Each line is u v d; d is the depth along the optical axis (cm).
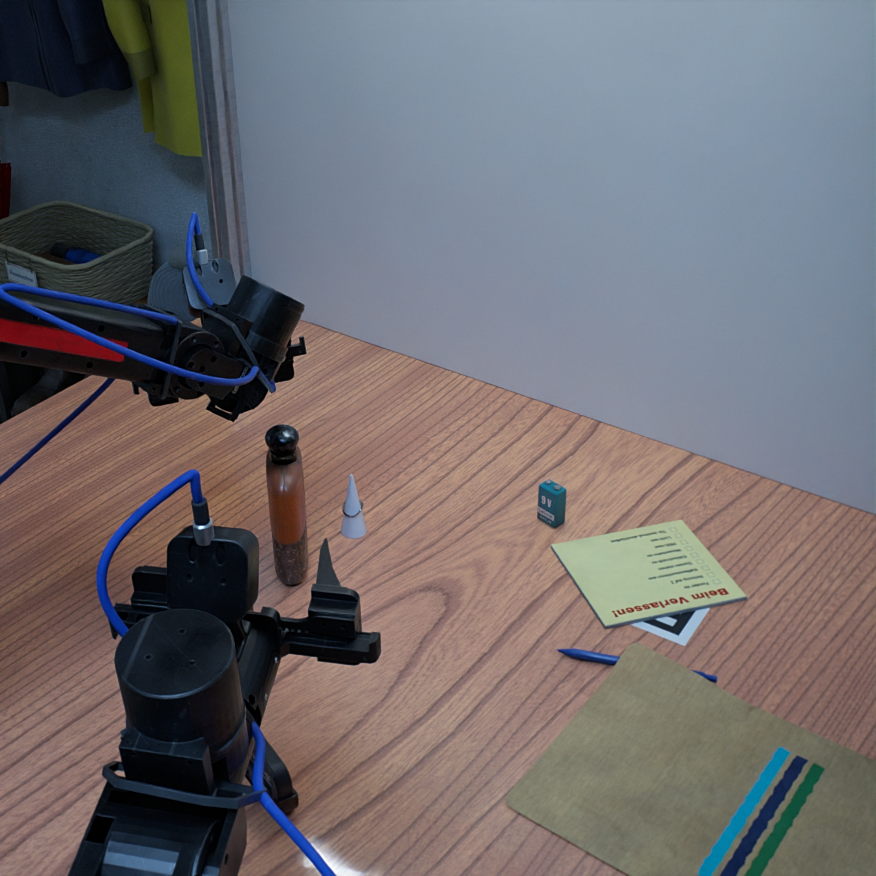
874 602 111.9
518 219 139.5
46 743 104.6
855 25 105.4
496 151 137.7
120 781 59.7
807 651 107.0
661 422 137.2
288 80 155.6
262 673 68.0
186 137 220.0
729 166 119.0
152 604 73.9
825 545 119.8
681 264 127.2
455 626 113.8
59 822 96.8
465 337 152.7
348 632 70.1
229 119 164.0
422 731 102.5
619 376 138.7
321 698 106.9
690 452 145.0
